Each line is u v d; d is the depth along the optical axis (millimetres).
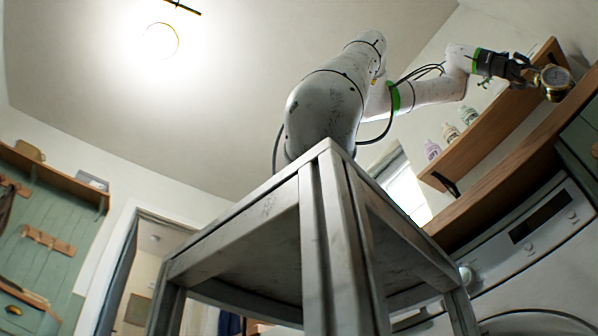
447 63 864
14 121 1872
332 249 166
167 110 2127
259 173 2641
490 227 486
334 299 142
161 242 3553
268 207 254
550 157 381
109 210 2057
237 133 2314
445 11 1584
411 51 1816
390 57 1857
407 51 1817
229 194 2845
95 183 1919
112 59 1770
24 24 1409
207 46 1781
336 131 394
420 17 1634
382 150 1849
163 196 2486
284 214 235
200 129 2273
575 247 303
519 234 415
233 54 1835
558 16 604
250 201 282
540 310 320
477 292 448
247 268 386
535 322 292
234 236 270
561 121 333
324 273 166
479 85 1125
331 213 185
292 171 255
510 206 477
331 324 141
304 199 217
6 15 1303
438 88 851
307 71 1943
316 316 144
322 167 224
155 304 328
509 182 423
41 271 1375
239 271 394
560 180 369
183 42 1745
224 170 2607
